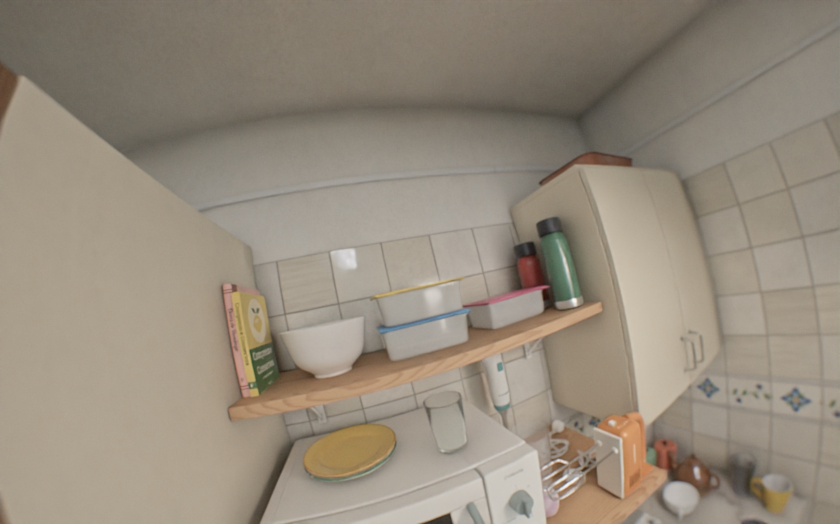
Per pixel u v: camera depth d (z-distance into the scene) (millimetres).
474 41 614
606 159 663
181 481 197
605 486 417
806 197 351
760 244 491
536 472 341
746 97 434
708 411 664
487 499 320
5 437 59
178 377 257
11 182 85
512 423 741
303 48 530
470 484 315
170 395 233
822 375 324
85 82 342
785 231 418
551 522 393
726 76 464
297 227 700
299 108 735
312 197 725
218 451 287
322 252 706
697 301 610
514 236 856
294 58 551
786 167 385
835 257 300
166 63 417
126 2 256
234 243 534
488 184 877
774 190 429
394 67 669
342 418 634
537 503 331
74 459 98
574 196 593
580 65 731
